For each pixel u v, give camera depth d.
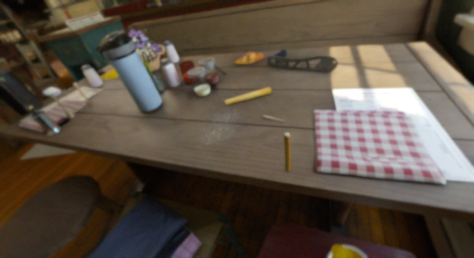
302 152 0.418
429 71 0.569
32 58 3.807
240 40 1.327
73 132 0.662
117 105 0.766
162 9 2.294
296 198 1.121
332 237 0.544
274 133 0.480
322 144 0.422
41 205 0.827
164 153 0.494
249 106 0.592
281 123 0.505
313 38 1.174
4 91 0.792
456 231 0.702
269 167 0.403
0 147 2.221
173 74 0.775
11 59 2.565
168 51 1.007
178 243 0.571
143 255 0.567
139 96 0.604
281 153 0.426
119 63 0.529
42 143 0.684
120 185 1.434
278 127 0.494
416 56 0.651
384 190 0.323
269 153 0.432
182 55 1.538
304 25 1.154
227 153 0.455
